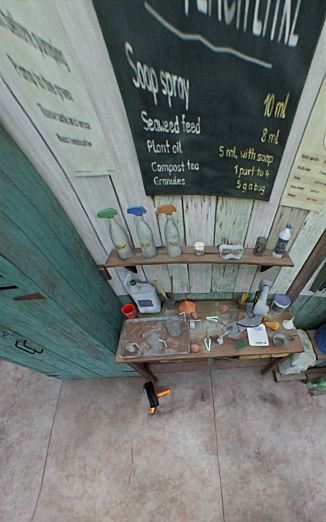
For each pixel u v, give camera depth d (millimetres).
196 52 359
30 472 1267
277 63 378
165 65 365
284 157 539
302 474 1510
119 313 1238
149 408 1692
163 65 365
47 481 1258
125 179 560
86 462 1389
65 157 470
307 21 359
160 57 360
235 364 1765
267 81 391
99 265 926
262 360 1816
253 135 470
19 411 1500
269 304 1421
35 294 526
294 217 788
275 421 1739
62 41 358
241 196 675
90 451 1439
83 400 1653
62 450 1402
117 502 1273
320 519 1321
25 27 356
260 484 1452
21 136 441
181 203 693
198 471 1467
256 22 350
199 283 1207
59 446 1414
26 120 423
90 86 386
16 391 1591
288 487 1450
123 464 1427
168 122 427
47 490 1225
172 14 338
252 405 1801
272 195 683
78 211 632
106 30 346
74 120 417
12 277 440
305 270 1156
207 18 342
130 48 354
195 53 359
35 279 501
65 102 399
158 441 1556
